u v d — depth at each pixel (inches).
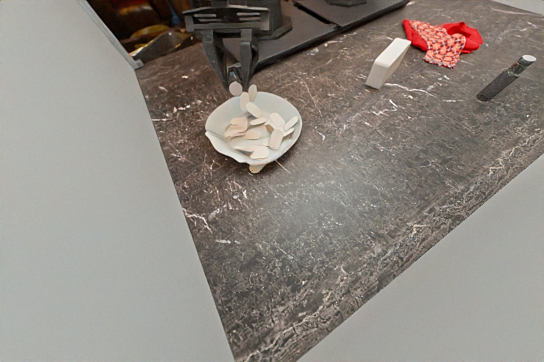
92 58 14.50
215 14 10.62
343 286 11.28
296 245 12.63
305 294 11.22
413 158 15.24
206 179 15.76
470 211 12.86
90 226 6.49
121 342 5.38
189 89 22.12
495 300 5.54
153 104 21.24
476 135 15.88
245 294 11.46
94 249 6.16
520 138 15.40
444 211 12.99
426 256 11.24
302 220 13.43
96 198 7.40
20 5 9.72
